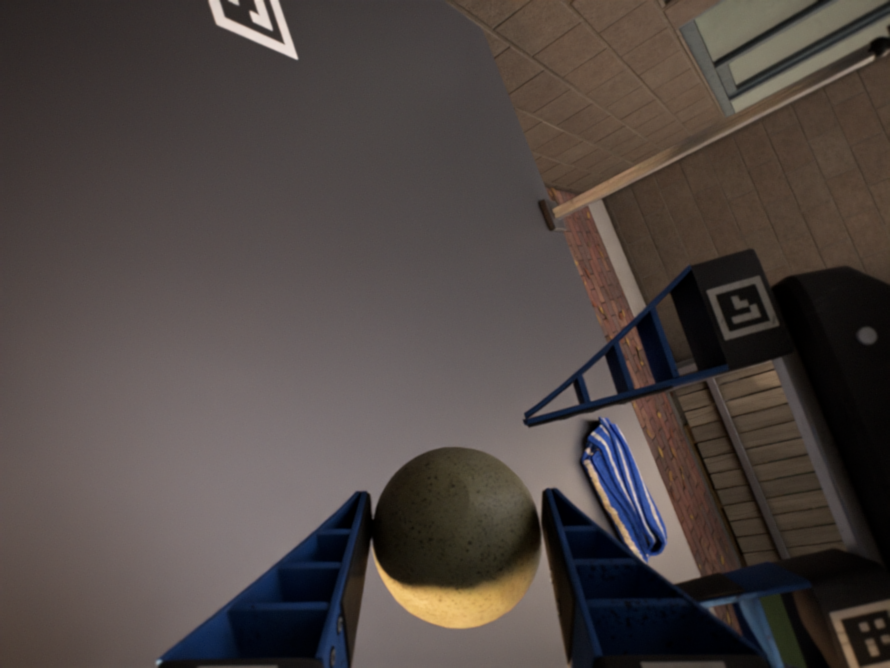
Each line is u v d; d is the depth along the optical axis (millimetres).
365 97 678
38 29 374
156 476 334
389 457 496
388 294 578
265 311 442
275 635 147
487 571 171
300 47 606
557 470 737
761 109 861
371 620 421
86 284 341
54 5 389
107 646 287
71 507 295
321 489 426
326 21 667
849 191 3935
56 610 275
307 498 413
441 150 793
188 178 428
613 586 159
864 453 176
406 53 812
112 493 312
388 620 433
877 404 176
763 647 179
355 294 536
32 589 271
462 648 486
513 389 718
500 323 753
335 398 469
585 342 984
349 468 455
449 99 879
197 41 486
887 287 184
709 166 4356
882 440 174
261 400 411
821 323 183
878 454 174
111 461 318
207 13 509
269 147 512
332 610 142
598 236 4313
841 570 176
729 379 4109
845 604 171
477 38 1091
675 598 143
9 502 275
